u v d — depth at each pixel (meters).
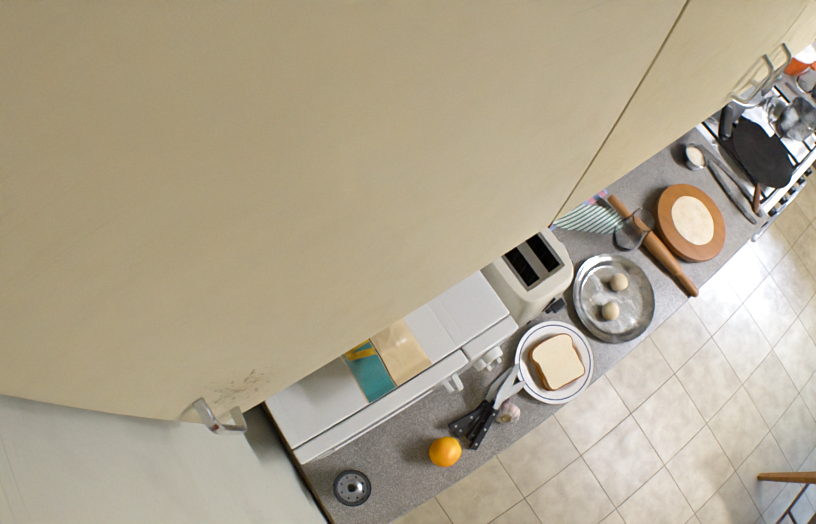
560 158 0.398
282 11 0.126
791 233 2.163
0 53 0.081
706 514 1.661
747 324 1.980
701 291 2.049
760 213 1.178
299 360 0.469
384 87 0.185
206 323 0.274
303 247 0.266
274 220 0.224
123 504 0.332
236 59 0.132
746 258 2.109
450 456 0.924
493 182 0.353
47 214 0.131
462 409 1.018
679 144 1.279
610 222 1.177
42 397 0.222
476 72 0.212
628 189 1.219
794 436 1.756
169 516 0.392
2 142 0.100
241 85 0.142
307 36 0.140
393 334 0.693
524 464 1.793
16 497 0.218
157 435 0.479
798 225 2.182
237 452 0.709
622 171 0.613
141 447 0.426
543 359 1.020
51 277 0.156
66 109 0.107
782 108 1.305
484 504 1.737
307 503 0.905
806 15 0.520
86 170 0.129
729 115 1.163
